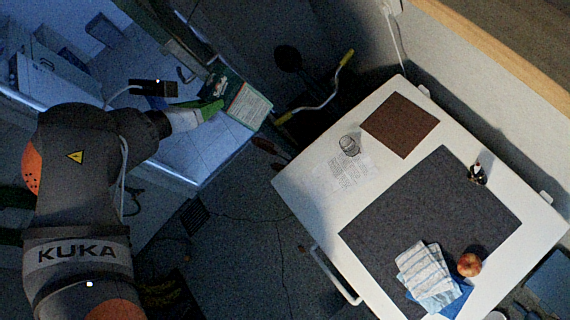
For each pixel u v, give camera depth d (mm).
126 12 529
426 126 989
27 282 235
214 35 1269
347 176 954
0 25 1422
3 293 952
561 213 1204
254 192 1843
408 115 1000
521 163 1137
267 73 1697
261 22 1432
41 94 1186
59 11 1770
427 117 997
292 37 1640
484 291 871
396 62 1286
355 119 1004
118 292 301
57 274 250
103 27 2045
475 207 923
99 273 286
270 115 1607
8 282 1000
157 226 1748
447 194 933
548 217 920
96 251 294
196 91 2062
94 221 300
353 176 954
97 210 305
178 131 475
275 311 1667
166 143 1953
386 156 970
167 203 1717
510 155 1155
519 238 905
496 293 869
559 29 206
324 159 970
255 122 681
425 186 939
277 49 1379
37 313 234
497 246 895
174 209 1784
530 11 211
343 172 957
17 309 979
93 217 300
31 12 1594
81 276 267
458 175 947
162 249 1755
